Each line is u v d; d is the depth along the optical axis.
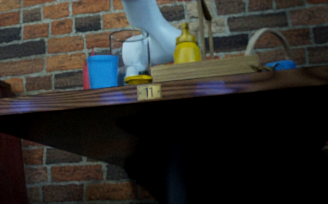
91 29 2.308
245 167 1.963
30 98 1.002
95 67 1.133
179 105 0.958
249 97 0.909
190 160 1.118
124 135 1.291
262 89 0.874
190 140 1.130
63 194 2.207
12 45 2.414
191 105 0.962
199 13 1.106
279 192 1.944
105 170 2.171
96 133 1.248
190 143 1.128
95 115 1.029
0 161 2.043
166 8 2.221
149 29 1.866
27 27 2.408
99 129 1.193
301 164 1.901
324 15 2.011
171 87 0.923
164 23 1.881
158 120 1.072
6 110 1.013
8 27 2.439
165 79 1.097
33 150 2.286
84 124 1.124
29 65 2.368
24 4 2.436
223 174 1.984
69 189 2.203
